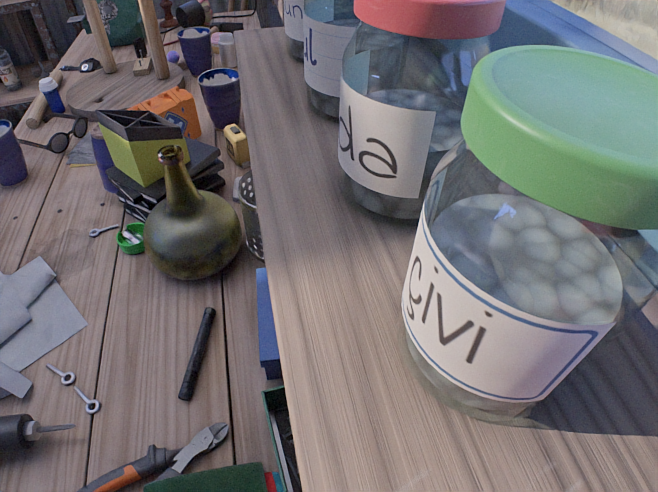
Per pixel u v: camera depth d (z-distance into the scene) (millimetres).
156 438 437
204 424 450
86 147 826
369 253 184
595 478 117
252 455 429
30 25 1973
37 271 598
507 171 77
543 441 126
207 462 422
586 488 115
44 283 568
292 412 134
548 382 106
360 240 189
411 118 152
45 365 494
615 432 127
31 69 1868
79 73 1116
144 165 596
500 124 75
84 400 461
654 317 185
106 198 724
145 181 611
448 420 132
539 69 89
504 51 94
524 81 84
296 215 201
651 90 85
